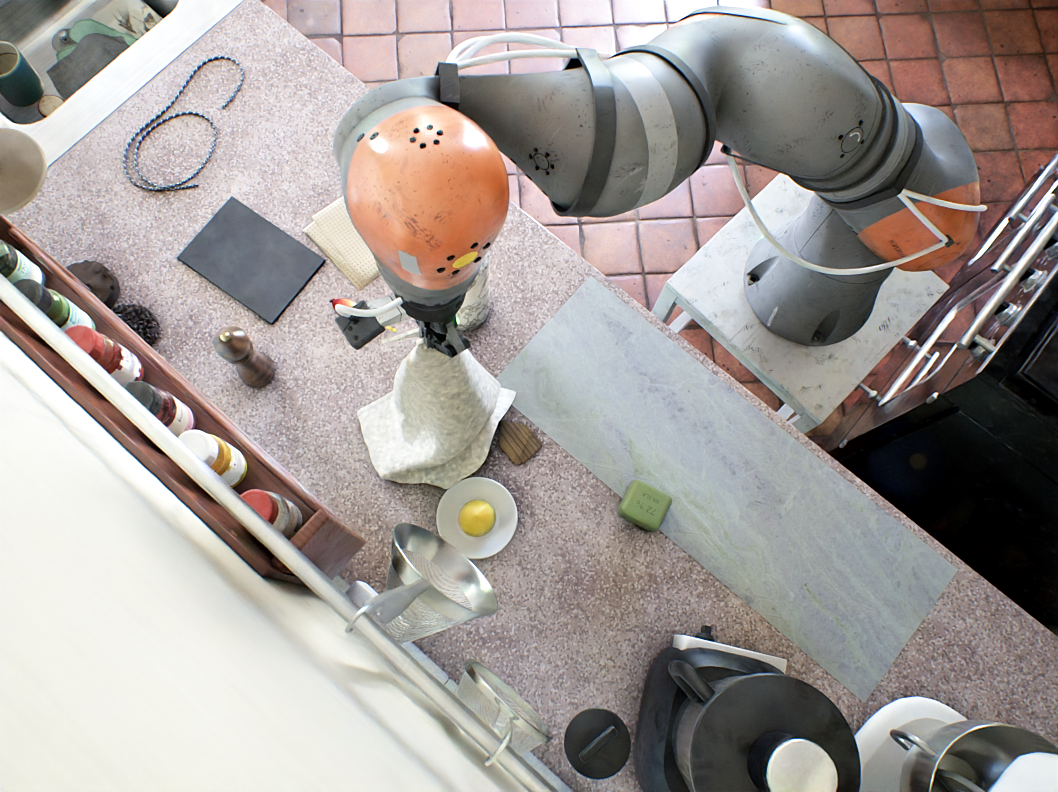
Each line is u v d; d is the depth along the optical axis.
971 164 1.080
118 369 0.822
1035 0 2.604
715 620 1.230
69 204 1.374
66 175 1.388
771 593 1.242
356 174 0.635
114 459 0.648
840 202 1.021
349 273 1.353
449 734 0.770
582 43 2.512
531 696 1.195
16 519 0.349
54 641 0.274
